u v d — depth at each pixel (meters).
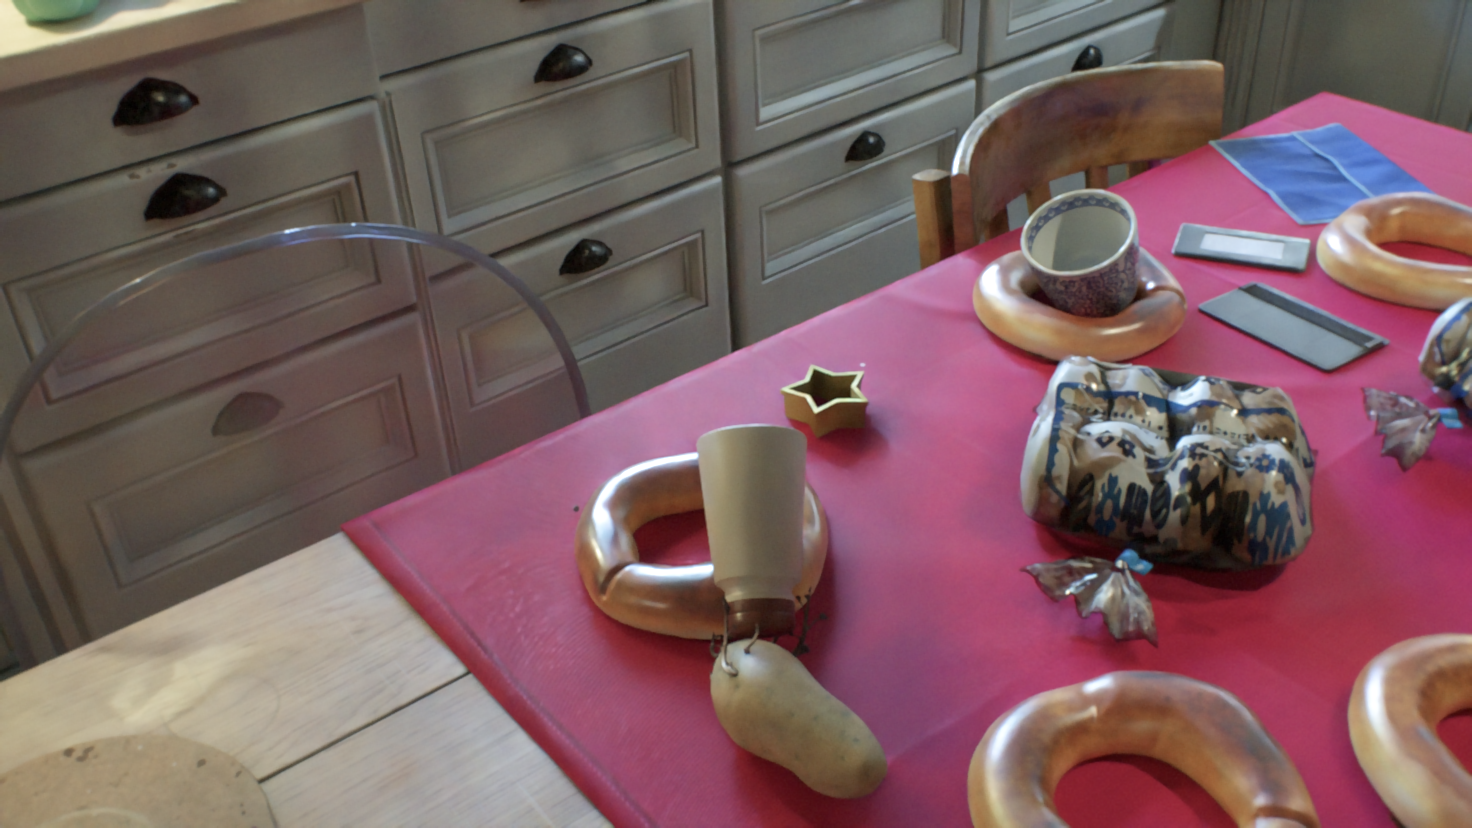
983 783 0.640
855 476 0.890
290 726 0.727
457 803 0.677
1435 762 0.631
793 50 2.015
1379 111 1.360
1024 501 0.821
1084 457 0.799
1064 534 0.830
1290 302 1.044
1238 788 0.633
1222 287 1.079
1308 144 1.298
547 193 1.813
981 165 1.206
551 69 1.718
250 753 0.712
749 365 1.011
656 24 1.812
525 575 0.821
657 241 1.968
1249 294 1.060
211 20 1.362
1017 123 1.266
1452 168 1.243
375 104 1.545
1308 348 0.989
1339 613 0.760
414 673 0.756
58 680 0.765
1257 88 2.738
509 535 0.854
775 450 0.726
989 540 0.828
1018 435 0.920
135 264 1.455
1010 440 0.916
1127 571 0.756
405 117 1.627
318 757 0.707
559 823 0.663
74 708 0.746
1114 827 0.645
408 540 0.853
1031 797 0.626
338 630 0.789
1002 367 0.994
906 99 2.230
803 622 0.725
